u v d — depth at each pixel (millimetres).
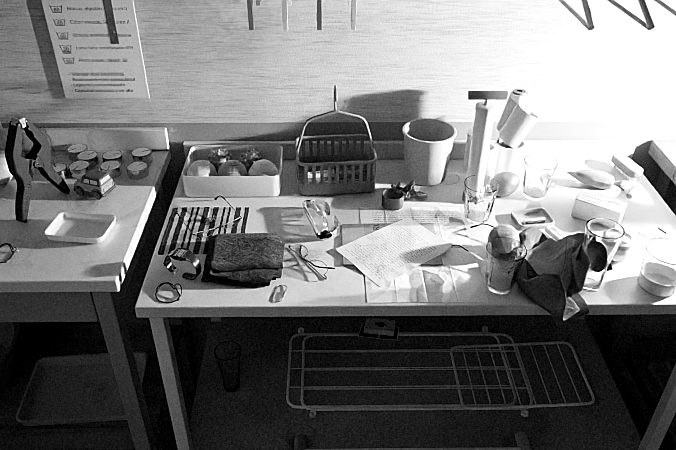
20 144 1370
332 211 1532
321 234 1422
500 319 2030
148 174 1609
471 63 1604
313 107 1666
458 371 1855
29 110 1661
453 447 1648
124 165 1645
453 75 1621
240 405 1754
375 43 1572
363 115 1681
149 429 1620
